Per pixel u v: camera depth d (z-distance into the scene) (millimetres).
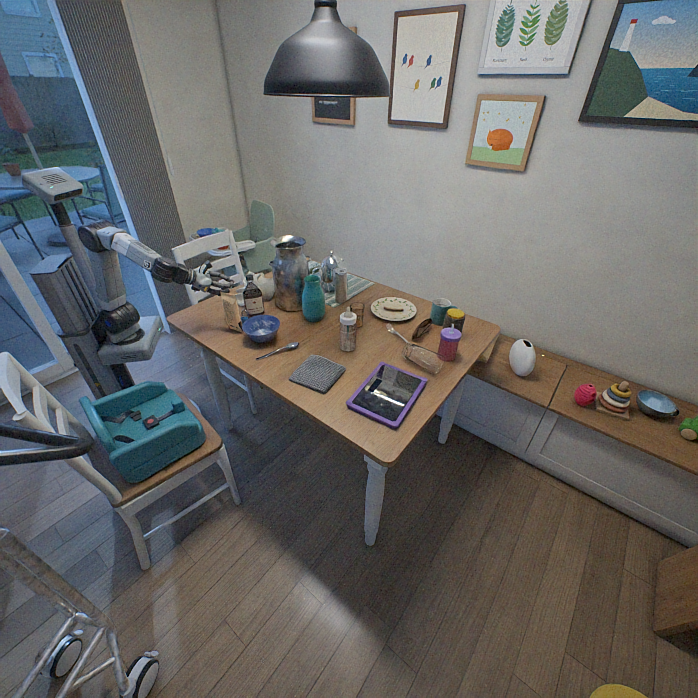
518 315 1933
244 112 2500
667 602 1306
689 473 1364
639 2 1167
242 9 2129
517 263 1810
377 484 1226
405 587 1397
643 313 1571
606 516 1639
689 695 1158
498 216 1763
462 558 1485
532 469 1836
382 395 1167
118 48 1856
